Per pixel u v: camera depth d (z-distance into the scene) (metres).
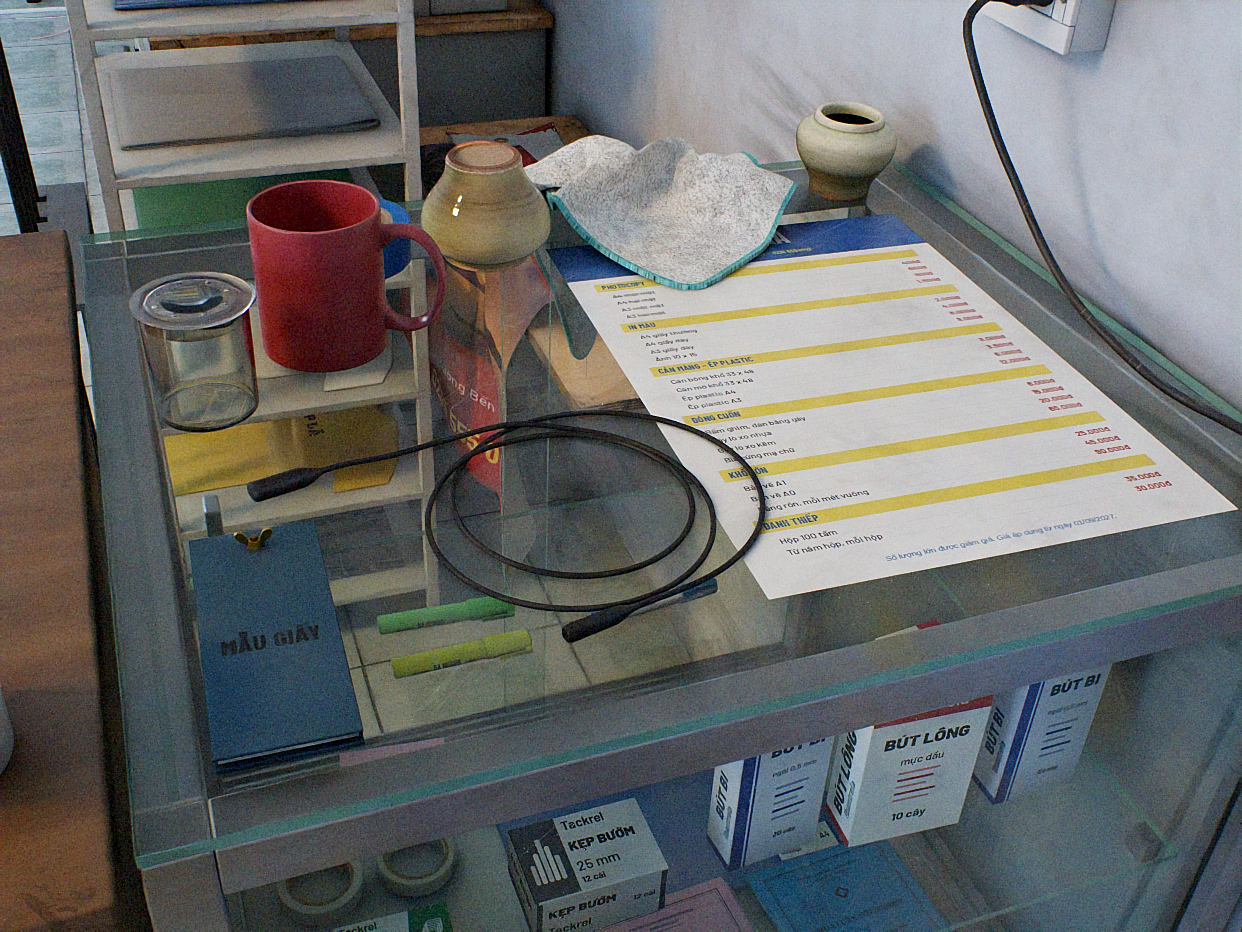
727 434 0.801
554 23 2.052
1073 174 0.980
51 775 0.560
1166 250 0.904
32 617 0.640
